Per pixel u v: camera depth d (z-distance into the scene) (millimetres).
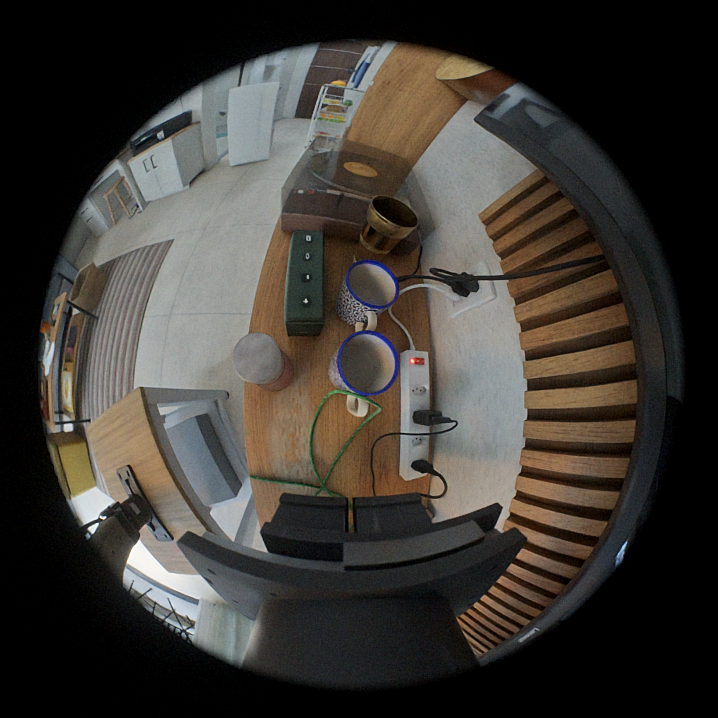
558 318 144
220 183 699
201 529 172
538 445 161
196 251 656
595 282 76
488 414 267
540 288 164
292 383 305
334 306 348
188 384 612
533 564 74
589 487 64
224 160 694
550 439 139
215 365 674
